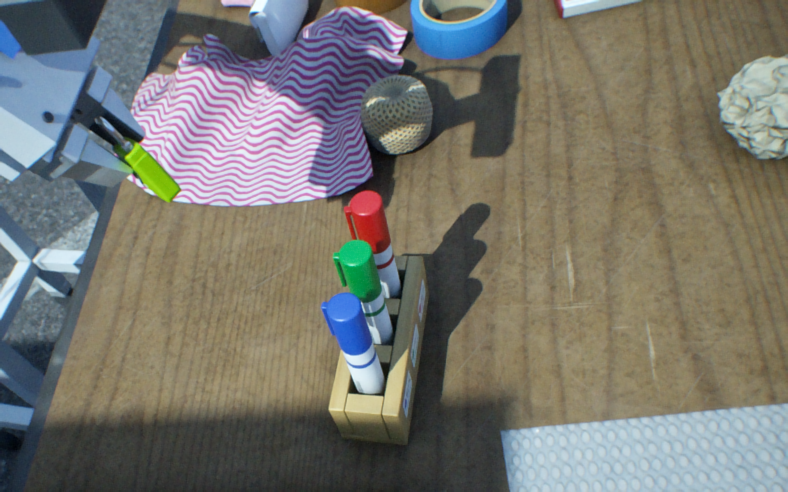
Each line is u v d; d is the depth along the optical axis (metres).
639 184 0.608
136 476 0.574
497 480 0.503
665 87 0.659
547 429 0.514
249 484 0.547
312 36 0.751
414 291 0.539
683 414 0.497
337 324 0.430
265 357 0.605
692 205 0.585
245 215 0.700
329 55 0.713
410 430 0.539
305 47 0.708
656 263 0.564
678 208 0.587
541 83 0.699
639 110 0.652
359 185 0.685
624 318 0.546
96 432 0.606
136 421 0.602
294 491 0.535
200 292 0.661
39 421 0.626
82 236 1.835
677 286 0.550
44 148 0.377
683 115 0.637
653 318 0.540
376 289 0.474
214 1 0.915
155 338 0.645
